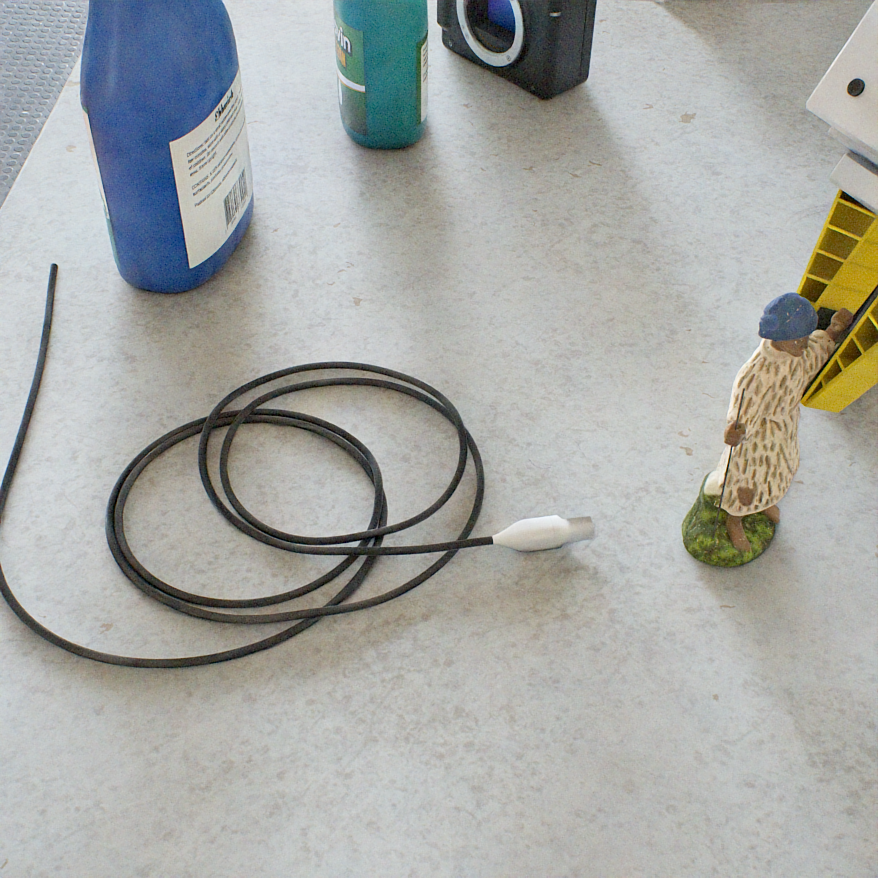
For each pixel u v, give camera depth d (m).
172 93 0.575
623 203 0.711
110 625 0.494
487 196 0.714
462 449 0.558
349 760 0.452
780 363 0.464
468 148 0.751
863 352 0.466
